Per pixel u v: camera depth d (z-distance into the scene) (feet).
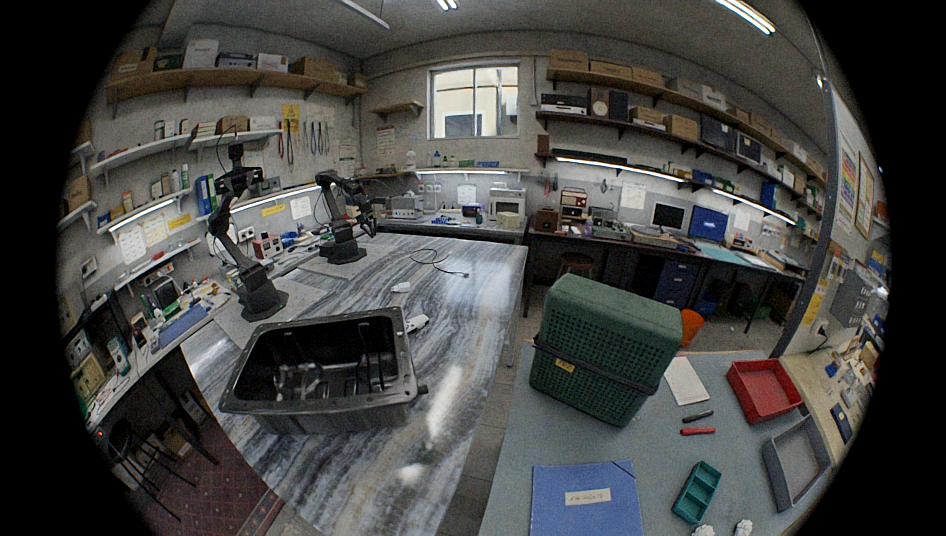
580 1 3.199
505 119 16.990
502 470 1.261
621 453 1.230
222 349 1.464
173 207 2.249
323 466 0.873
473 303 2.522
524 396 1.867
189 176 2.506
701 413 1.255
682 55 3.777
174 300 2.259
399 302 2.514
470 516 2.269
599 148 6.394
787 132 2.648
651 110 4.798
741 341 4.593
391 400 0.968
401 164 8.356
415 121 7.546
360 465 0.940
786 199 3.828
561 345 1.597
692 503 0.606
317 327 1.460
